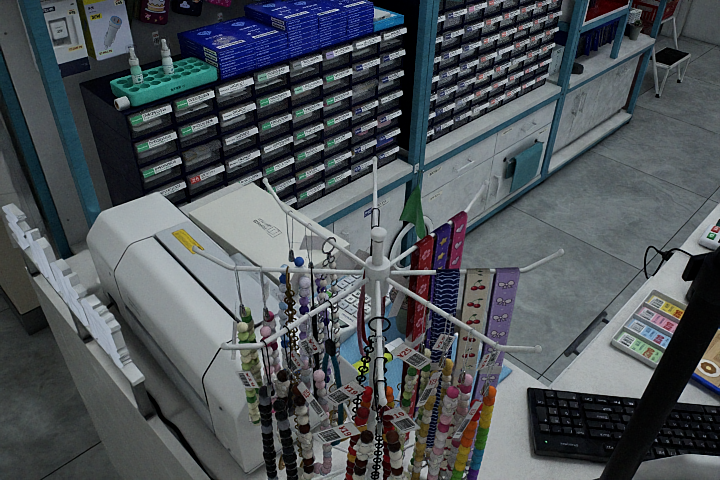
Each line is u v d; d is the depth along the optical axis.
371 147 1.984
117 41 1.322
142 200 1.070
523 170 2.633
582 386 0.981
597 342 1.061
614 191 2.944
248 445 0.799
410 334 0.624
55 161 1.538
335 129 1.820
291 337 0.543
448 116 2.215
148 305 0.897
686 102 3.829
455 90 2.166
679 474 0.599
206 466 0.856
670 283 1.191
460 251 0.600
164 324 0.866
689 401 0.957
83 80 1.494
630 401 0.938
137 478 1.301
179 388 0.938
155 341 0.955
